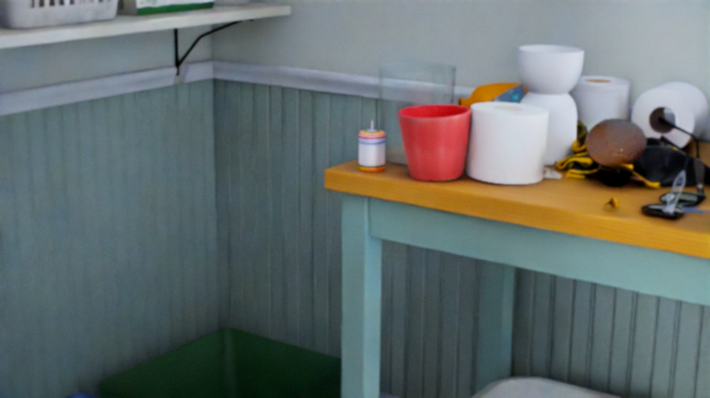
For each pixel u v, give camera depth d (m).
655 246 1.415
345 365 1.774
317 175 2.439
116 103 2.323
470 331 2.293
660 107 1.876
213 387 2.597
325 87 2.372
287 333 2.583
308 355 2.494
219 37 2.526
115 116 2.326
